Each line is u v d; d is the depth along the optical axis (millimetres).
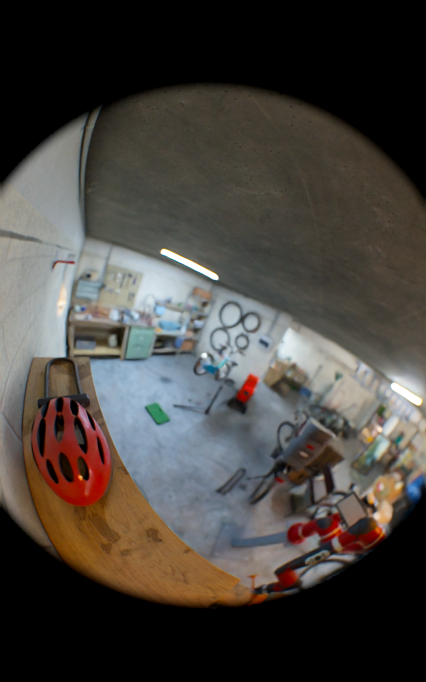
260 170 186
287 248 552
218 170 231
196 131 89
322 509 930
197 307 4473
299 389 5282
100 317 2217
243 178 239
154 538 111
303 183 165
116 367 2658
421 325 167
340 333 1597
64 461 164
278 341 3149
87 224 967
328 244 341
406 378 679
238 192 314
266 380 4849
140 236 1297
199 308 4550
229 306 4004
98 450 185
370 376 2339
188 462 1579
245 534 721
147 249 2097
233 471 1631
